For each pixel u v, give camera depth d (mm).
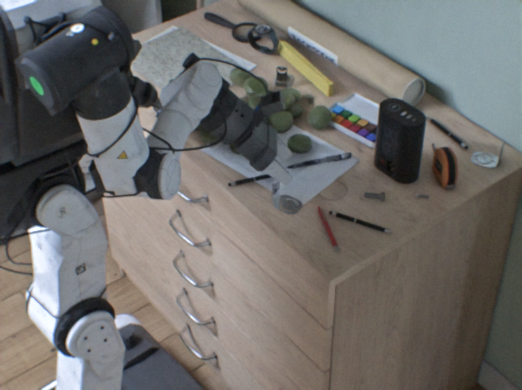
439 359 2399
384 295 2040
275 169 1846
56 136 1612
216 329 2454
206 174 2096
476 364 2572
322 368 2051
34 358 2729
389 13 2329
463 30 2147
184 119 1718
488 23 2076
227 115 1794
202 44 2474
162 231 2480
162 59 2422
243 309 2263
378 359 2182
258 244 2056
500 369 2557
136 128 1498
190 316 2446
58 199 1711
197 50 2453
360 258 1892
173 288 2585
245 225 2070
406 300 2117
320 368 2059
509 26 2031
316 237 1938
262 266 2085
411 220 1974
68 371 2117
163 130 1686
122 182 1533
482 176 2079
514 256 2322
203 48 2460
